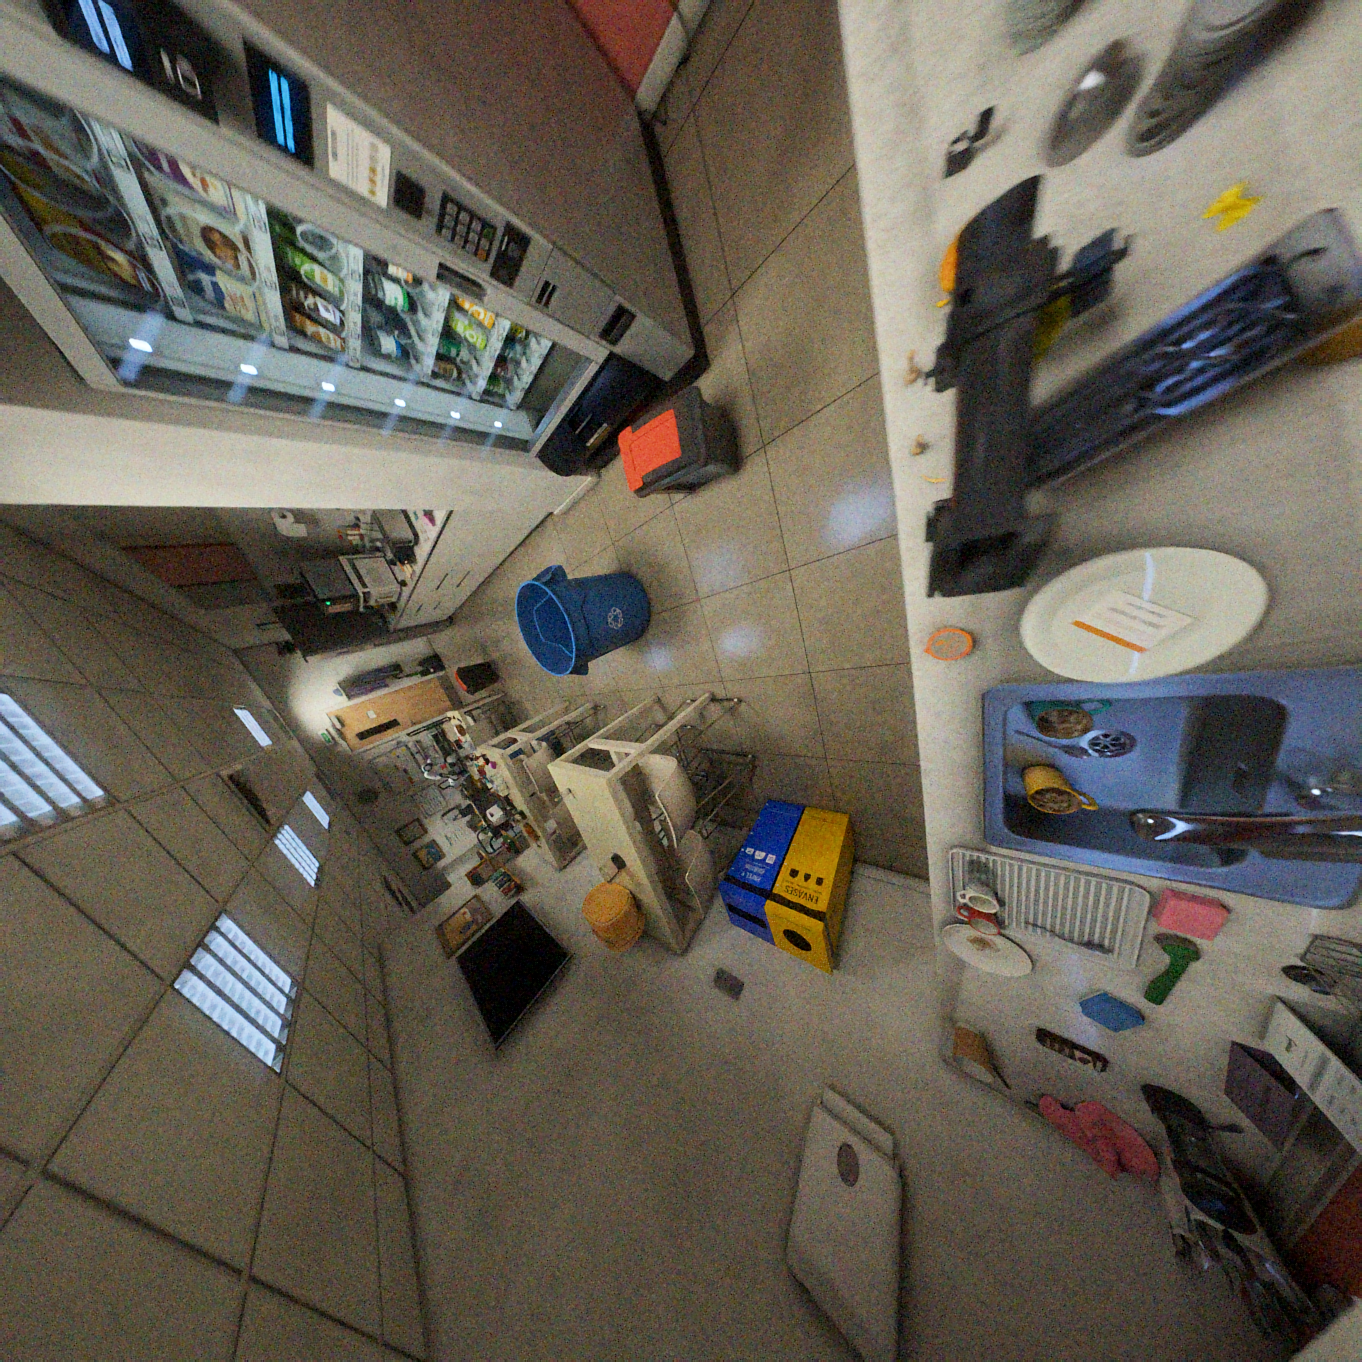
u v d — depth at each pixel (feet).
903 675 4.780
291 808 9.523
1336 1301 1.878
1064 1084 2.973
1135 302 1.279
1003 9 1.193
